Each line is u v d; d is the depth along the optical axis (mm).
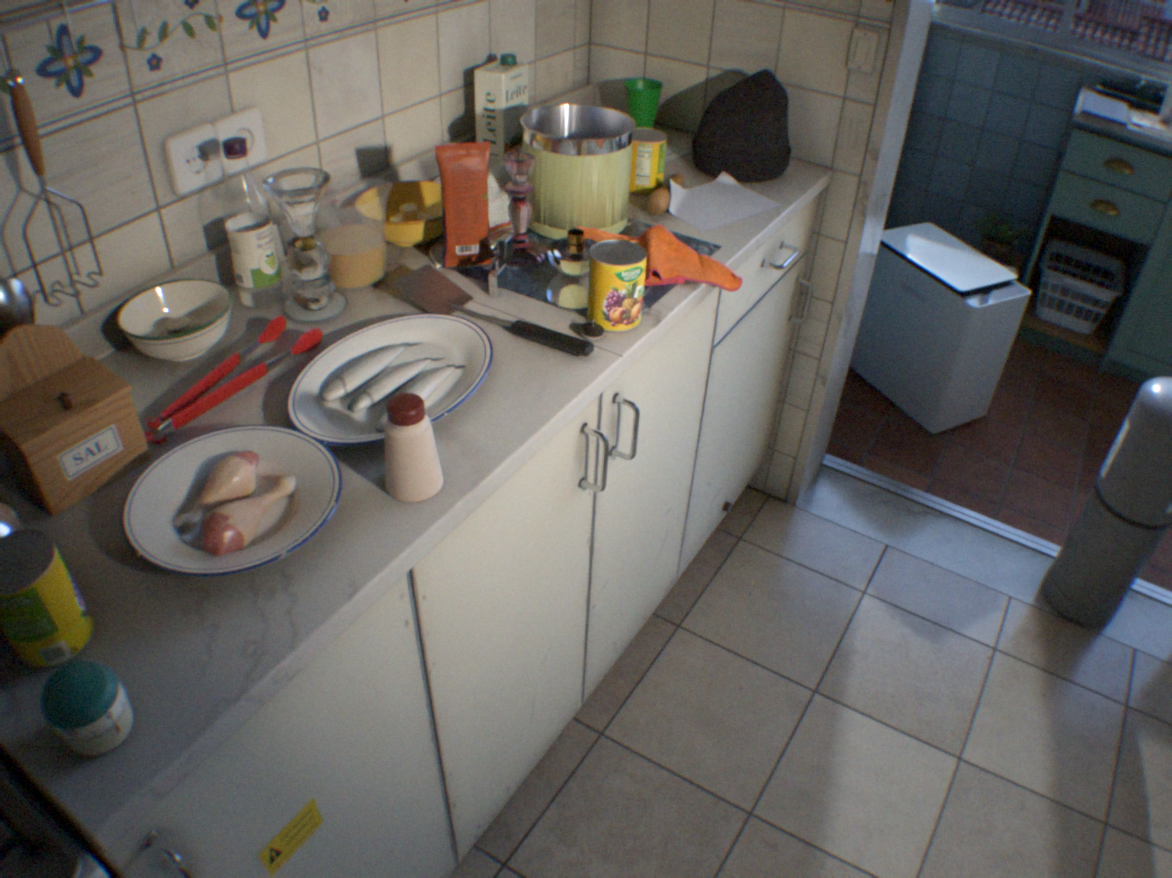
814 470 2284
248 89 1155
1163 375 2683
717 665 1835
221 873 785
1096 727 1707
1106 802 1562
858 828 1537
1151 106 2515
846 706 1758
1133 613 1964
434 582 954
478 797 1322
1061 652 1871
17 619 662
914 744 1683
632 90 1743
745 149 1578
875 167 1654
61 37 891
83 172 987
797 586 2021
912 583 2036
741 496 2263
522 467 1038
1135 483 1696
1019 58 2797
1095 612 1902
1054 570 1983
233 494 860
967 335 2275
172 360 1085
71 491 858
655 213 1464
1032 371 2811
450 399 1014
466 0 1465
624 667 1823
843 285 1831
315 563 824
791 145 1733
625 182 1367
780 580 2034
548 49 1732
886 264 2480
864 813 1562
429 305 1189
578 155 1289
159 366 1074
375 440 933
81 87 940
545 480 1108
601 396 1162
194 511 838
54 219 978
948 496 2291
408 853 1165
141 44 985
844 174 1704
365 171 1423
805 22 1579
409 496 892
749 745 1680
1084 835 1508
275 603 782
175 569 760
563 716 1542
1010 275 2341
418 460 870
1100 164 2467
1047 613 1965
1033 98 2844
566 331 1171
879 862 1482
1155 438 1625
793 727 1715
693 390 1494
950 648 1881
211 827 748
